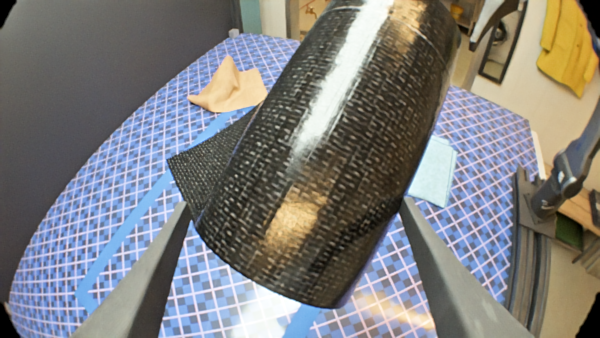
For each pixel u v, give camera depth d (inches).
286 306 15.66
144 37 25.01
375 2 3.69
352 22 3.70
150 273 2.61
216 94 26.88
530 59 33.78
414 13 3.58
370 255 3.71
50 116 17.50
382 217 3.59
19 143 14.47
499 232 17.76
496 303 2.01
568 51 24.57
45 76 15.42
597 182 34.72
